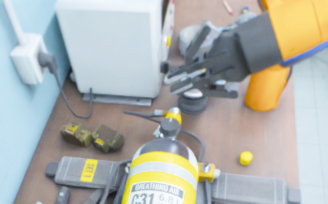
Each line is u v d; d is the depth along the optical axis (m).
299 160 1.961
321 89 2.227
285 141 0.947
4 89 0.816
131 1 0.824
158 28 0.895
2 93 0.810
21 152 0.932
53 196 0.917
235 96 0.547
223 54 0.494
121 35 0.885
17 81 0.868
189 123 1.008
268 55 0.468
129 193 0.699
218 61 0.505
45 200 0.912
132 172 0.732
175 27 1.248
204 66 0.514
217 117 1.011
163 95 1.076
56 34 1.052
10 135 0.868
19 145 0.917
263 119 0.993
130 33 0.875
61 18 0.875
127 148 0.979
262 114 1.003
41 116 1.022
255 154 0.933
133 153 0.969
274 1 0.460
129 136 1.002
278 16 0.448
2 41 0.785
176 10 1.302
